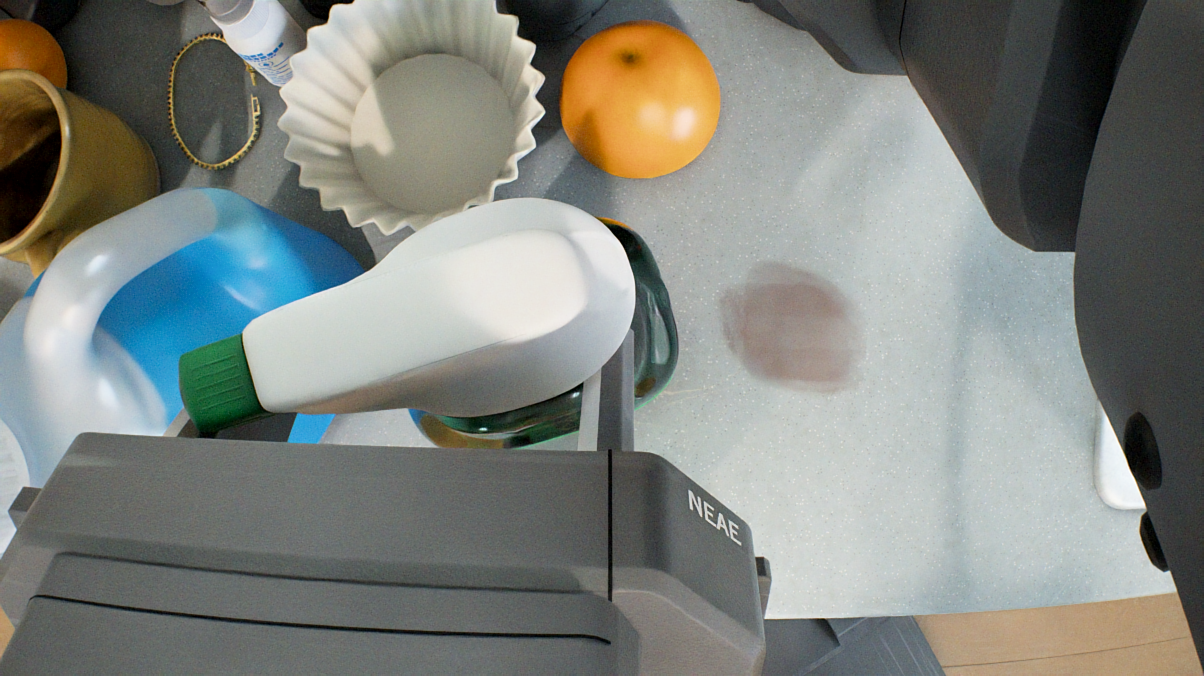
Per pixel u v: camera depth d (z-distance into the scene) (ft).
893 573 1.369
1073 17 0.220
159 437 0.423
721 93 1.405
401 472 0.403
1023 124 0.248
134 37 1.427
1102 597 1.359
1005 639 4.296
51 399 0.834
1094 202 0.194
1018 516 1.369
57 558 0.362
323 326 0.451
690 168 1.400
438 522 0.377
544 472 0.403
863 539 1.372
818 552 1.373
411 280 0.452
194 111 1.419
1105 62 0.229
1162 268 0.165
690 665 0.379
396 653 0.329
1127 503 1.354
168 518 0.375
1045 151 0.252
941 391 1.380
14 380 0.835
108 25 1.430
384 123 1.404
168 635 0.330
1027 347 1.380
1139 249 0.174
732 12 1.410
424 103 1.405
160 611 0.340
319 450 0.416
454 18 1.306
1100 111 0.241
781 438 1.381
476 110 1.403
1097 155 0.189
